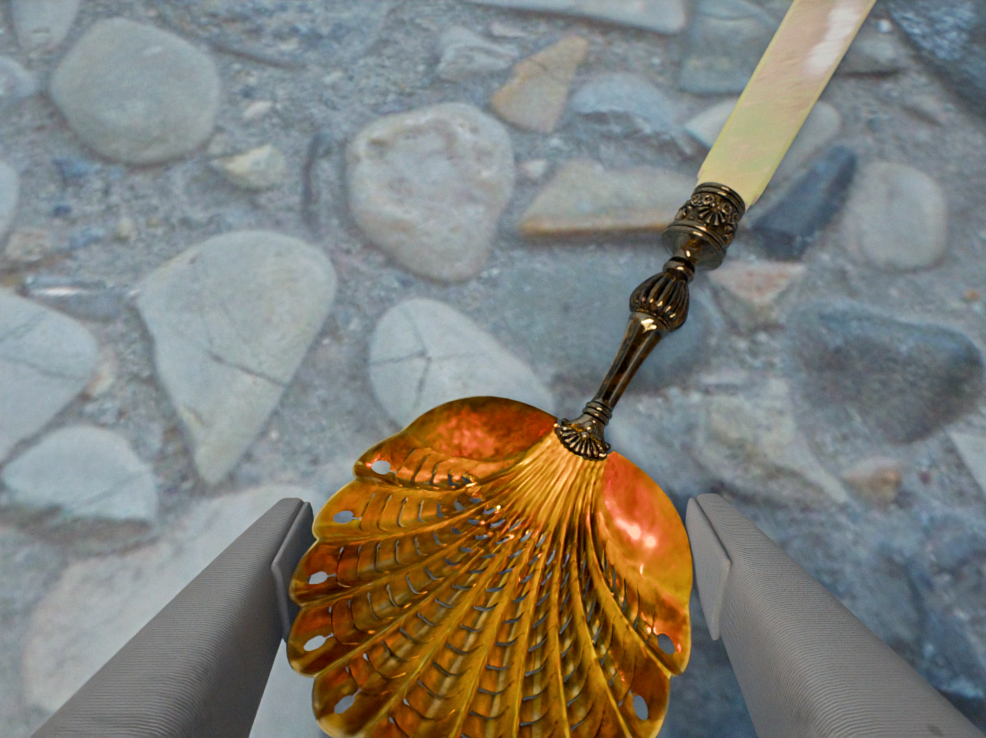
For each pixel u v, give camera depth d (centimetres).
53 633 11.3
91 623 11.4
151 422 12.6
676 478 12.3
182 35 15.8
